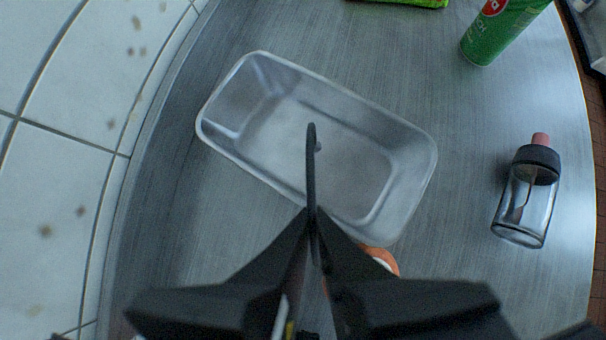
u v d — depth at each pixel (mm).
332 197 262
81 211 151
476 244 236
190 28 244
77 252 147
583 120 262
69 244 139
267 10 341
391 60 303
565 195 237
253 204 266
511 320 204
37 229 109
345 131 280
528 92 281
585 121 262
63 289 130
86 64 131
